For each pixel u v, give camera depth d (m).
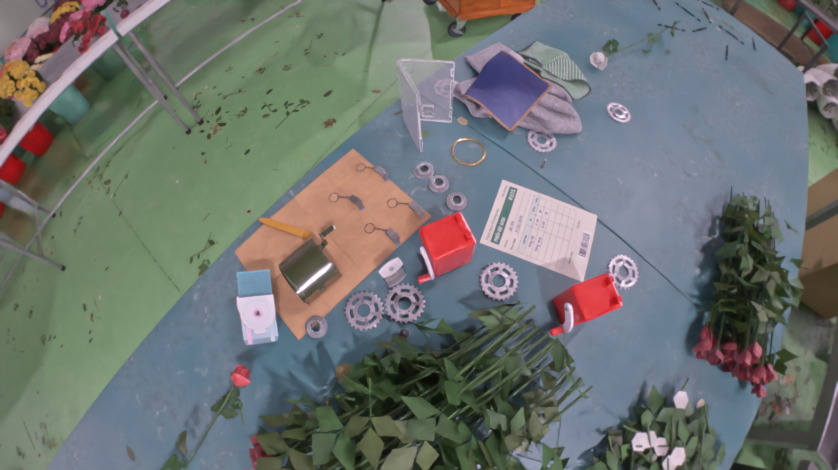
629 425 0.442
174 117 1.657
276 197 1.578
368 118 1.734
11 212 1.791
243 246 0.621
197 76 2.062
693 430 0.413
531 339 0.530
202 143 1.773
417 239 0.610
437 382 0.476
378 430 0.348
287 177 1.620
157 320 1.362
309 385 0.520
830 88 1.269
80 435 0.468
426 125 0.711
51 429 1.108
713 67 0.794
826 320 1.095
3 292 1.475
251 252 0.615
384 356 0.506
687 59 0.804
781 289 0.415
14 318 1.387
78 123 2.094
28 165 2.004
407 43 1.982
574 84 0.744
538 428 0.383
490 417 0.379
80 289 1.448
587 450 0.450
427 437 0.343
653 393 0.453
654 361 0.494
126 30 1.073
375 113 1.745
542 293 0.559
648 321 0.523
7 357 1.272
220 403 0.499
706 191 0.616
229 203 1.586
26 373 1.235
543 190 0.635
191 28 2.413
